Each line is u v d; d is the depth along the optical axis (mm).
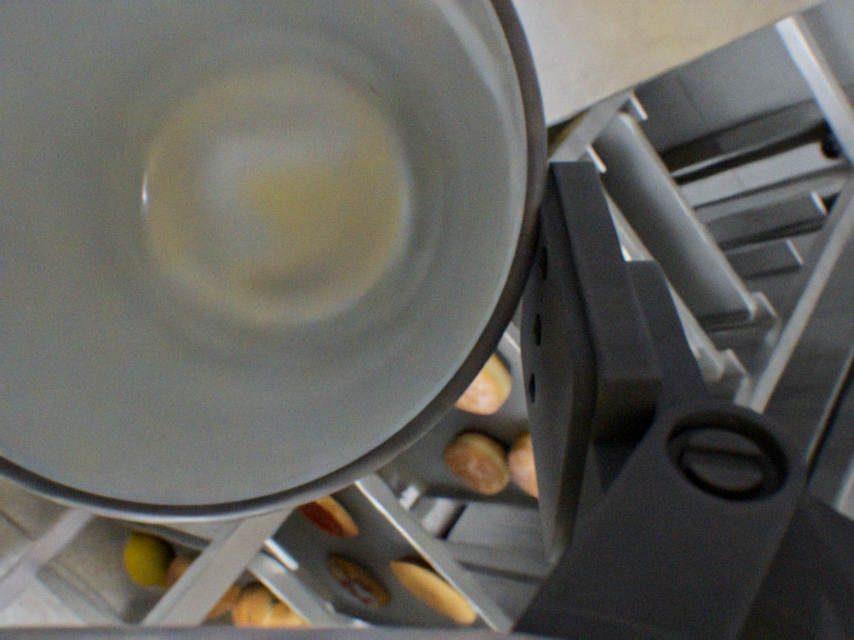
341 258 181
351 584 967
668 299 86
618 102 849
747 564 55
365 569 918
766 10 342
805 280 1022
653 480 61
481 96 113
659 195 973
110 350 141
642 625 52
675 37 375
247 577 765
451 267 148
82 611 709
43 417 103
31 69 127
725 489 61
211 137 177
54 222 145
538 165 89
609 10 386
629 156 959
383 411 106
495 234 107
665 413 66
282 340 180
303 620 652
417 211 180
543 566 884
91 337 139
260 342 180
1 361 107
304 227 180
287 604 662
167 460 106
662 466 62
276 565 609
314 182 179
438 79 141
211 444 116
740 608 52
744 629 61
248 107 177
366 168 179
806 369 1086
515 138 93
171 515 90
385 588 926
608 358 68
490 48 95
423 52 138
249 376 163
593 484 70
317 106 177
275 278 181
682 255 1020
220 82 175
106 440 107
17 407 101
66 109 143
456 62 121
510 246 91
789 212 1135
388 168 180
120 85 157
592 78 419
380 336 168
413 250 180
